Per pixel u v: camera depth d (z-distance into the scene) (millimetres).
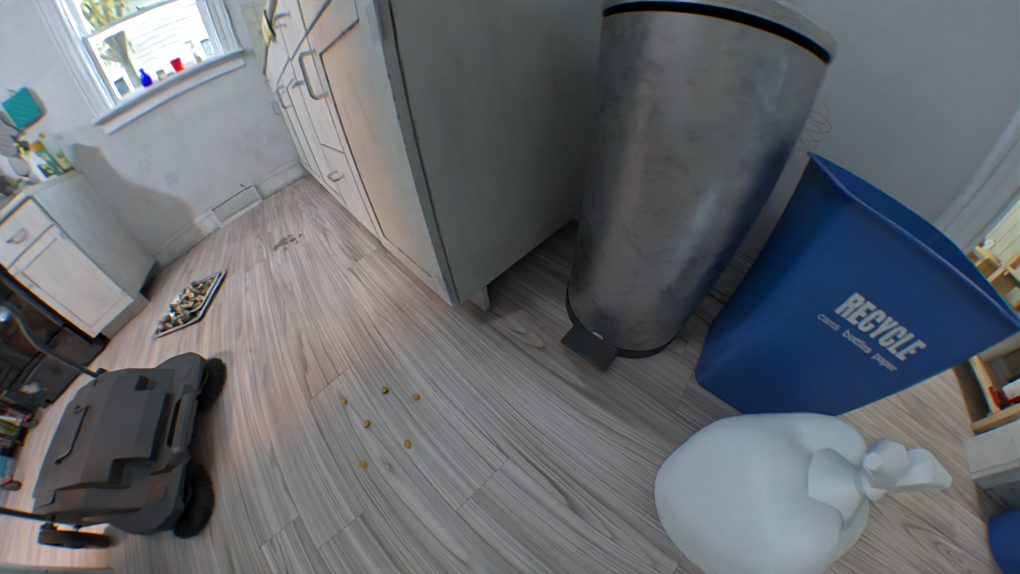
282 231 1080
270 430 441
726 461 219
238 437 413
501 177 464
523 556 311
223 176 1170
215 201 1193
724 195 250
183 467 271
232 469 355
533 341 617
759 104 164
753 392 381
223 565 203
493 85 336
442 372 569
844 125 232
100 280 460
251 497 325
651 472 391
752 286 392
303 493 358
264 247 995
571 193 703
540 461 431
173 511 196
